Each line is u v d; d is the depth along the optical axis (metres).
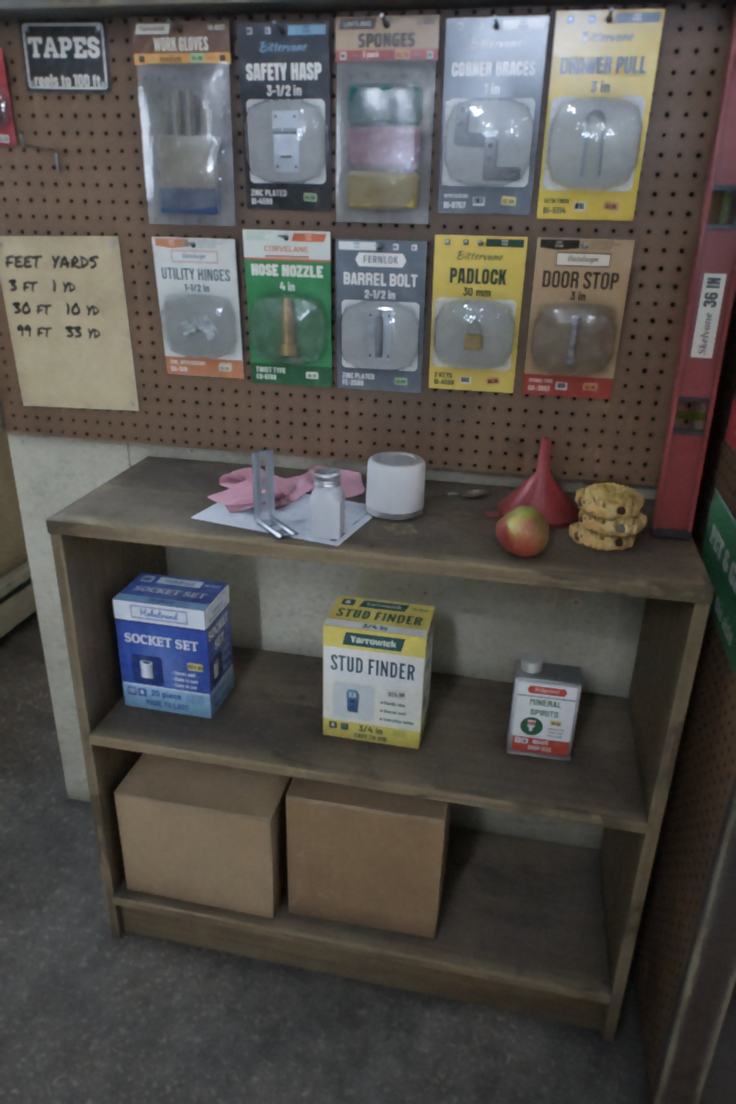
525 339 1.273
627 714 1.460
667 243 1.176
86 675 1.347
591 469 1.332
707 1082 1.244
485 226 1.220
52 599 1.716
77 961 1.534
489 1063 1.366
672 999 1.227
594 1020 1.418
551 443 1.333
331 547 1.135
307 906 1.485
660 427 1.282
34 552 1.677
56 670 1.794
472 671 1.563
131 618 1.375
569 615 1.472
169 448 1.512
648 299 1.211
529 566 1.088
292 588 1.576
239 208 1.287
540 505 1.220
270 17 1.171
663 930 1.332
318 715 1.439
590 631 1.475
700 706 1.245
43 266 1.395
